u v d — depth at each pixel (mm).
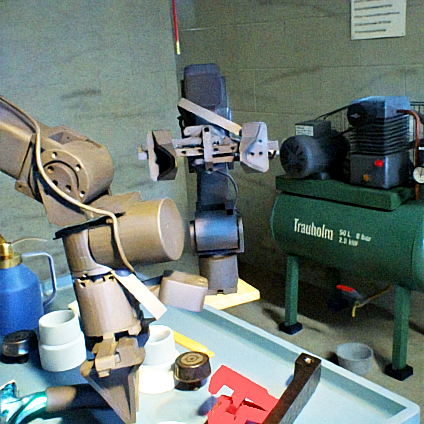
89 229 620
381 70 2559
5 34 2918
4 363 888
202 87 803
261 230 3302
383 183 2259
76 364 858
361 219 2289
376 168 2266
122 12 3278
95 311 633
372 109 2200
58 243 3232
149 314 995
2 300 952
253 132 768
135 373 686
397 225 2184
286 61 2917
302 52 2836
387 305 2801
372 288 2841
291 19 2845
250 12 3020
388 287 2415
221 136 808
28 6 2967
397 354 2265
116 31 3271
